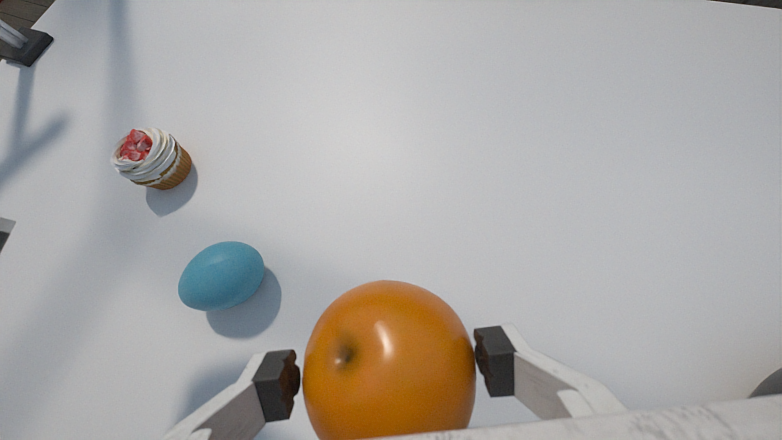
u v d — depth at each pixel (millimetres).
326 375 99
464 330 114
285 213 315
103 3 479
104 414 274
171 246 321
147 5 462
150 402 272
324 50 382
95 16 471
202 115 374
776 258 242
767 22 310
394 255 285
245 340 278
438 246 282
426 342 98
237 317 286
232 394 93
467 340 111
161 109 387
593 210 273
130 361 287
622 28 331
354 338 101
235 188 333
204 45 415
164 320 295
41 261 337
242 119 364
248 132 356
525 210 282
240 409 94
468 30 360
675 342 233
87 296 315
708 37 314
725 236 252
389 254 286
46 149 392
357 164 322
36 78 442
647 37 323
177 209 335
